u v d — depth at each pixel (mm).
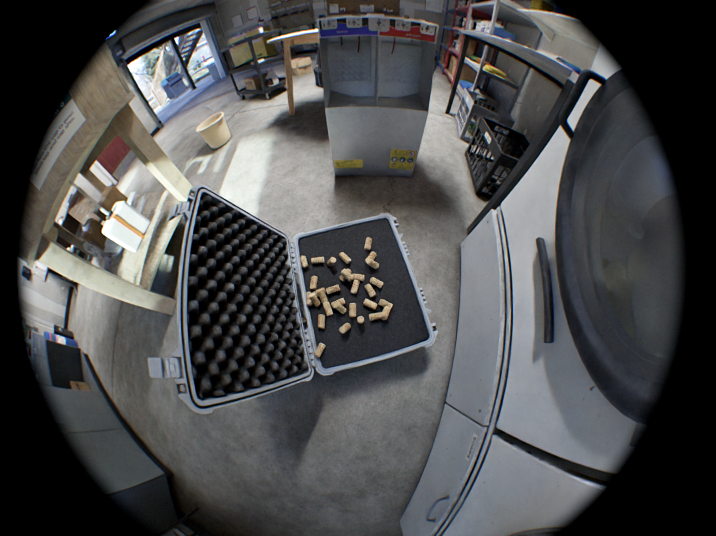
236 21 1592
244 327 411
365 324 623
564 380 177
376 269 688
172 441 515
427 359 707
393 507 437
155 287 859
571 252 204
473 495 209
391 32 361
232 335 364
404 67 597
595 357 109
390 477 517
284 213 977
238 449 561
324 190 1020
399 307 638
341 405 657
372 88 710
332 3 1537
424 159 1099
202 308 333
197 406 215
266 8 1397
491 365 425
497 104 1008
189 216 335
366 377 696
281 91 1709
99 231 606
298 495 476
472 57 1060
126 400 553
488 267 567
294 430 616
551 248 293
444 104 1458
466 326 641
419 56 533
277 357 455
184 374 223
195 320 304
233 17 1431
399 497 464
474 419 395
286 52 812
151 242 716
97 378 535
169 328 769
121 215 541
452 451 408
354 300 652
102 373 582
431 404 638
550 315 257
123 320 775
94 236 561
